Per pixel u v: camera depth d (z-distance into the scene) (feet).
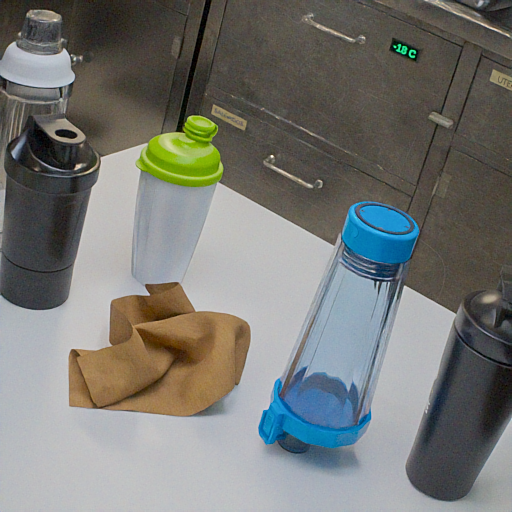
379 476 3.072
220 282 3.838
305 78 6.944
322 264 4.157
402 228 2.729
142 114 8.103
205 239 4.098
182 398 3.141
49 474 2.726
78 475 2.753
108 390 3.024
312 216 7.258
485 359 2.742
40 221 3.189
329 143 6.993
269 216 4.415
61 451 2.819
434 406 2.934
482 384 2.780
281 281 3.957
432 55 6.349
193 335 3.226
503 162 6.291
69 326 3.352
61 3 8.256
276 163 7.299
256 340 3.559
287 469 3.000
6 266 3.332
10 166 3.131
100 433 2.931
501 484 3.173
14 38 8.703
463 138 6.402
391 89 6.594
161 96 7.934
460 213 6.577
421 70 6.427
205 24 7.575
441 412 2.905
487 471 3.217
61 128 3.170
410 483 3.076
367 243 2.688
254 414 3.193
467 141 6.392
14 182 3.157
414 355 3.726
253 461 2.994
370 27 6.539
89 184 3.197
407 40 6.416
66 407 2.992
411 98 6.530
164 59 7.806
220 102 7.422
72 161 3.157
